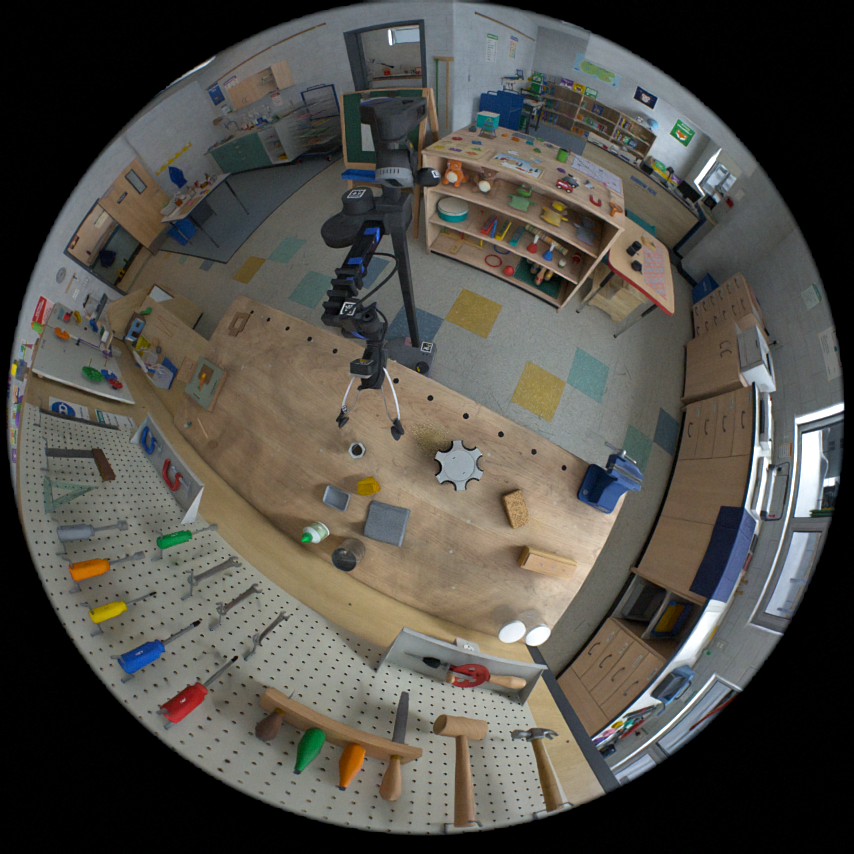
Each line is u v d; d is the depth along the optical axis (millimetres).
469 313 1649
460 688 342
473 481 742
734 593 435
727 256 950
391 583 697
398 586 695
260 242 1882
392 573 703
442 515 729
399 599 687
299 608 413
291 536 727
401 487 746
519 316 1638
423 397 786
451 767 112
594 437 1491
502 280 1683
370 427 777
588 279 1689
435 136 1027
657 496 1394
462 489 697
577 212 1084
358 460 762
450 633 606
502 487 736
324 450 770
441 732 175
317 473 759
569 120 2095
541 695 356
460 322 1639
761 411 603
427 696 297
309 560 666
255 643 227
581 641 1230
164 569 242
